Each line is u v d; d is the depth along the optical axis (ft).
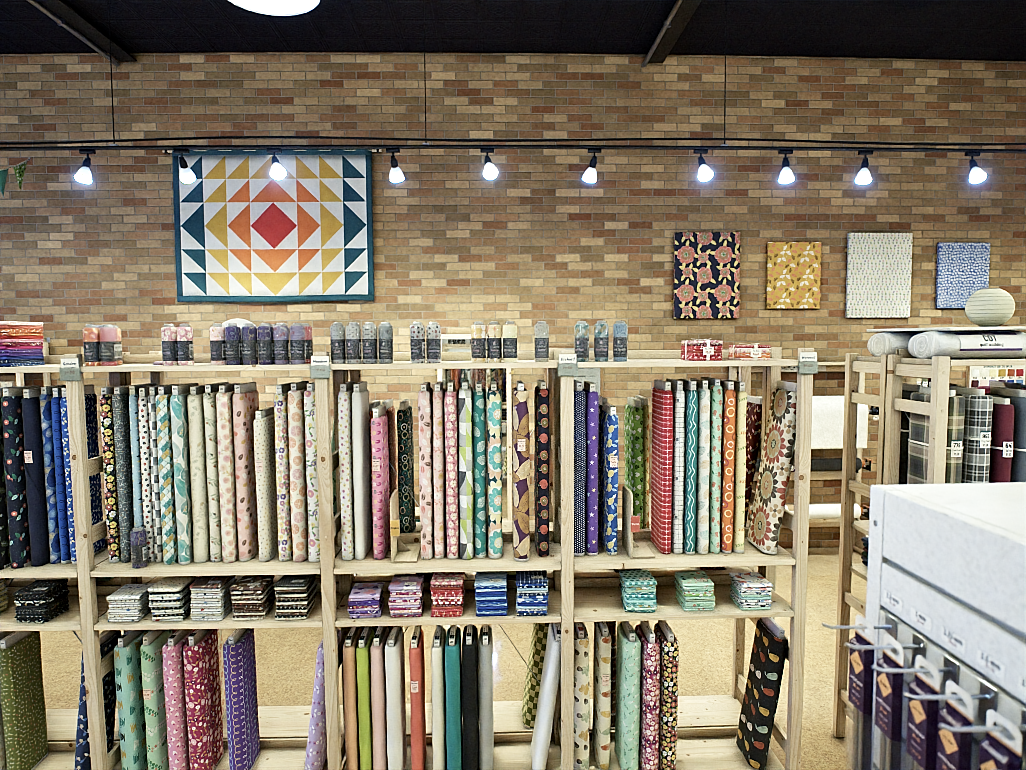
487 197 17.730
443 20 15.635
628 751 8.213
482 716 8.136
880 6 14.997
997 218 18.245
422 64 17.411
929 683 2.421
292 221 17.497
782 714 10.434
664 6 15.028
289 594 7.867
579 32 16.304
